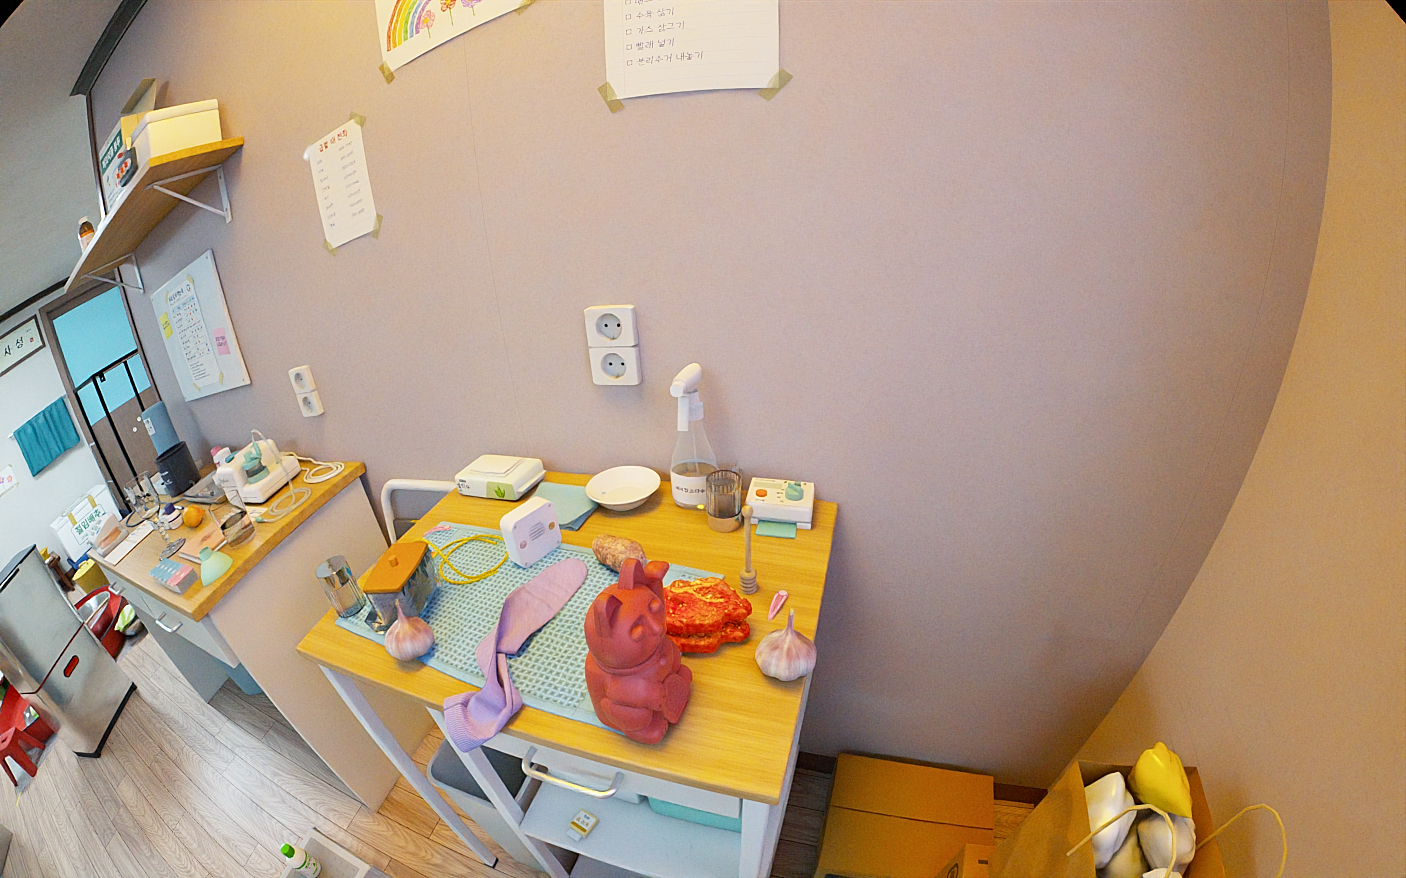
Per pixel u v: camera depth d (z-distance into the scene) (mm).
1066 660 808
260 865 992
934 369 586
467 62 417
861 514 759
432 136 501
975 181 416
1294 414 367
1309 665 343
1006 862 596
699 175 501
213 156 465
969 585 779
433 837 1113
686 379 605
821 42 351
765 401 687
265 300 746
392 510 1030
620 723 441
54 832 861
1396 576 213
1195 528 571
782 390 669
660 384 711
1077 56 262
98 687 1206
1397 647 207
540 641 561
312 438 978
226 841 1024
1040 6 235
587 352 704
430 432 880
